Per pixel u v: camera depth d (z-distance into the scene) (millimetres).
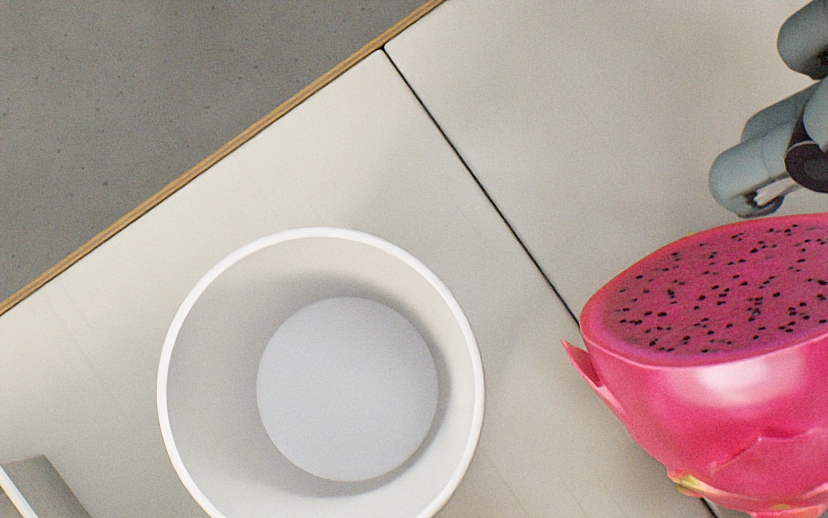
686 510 653
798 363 552
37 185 1599
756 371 553
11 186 1601
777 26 667
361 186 674
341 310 664
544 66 672
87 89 1604
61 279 679
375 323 662
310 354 663
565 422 659
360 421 660
